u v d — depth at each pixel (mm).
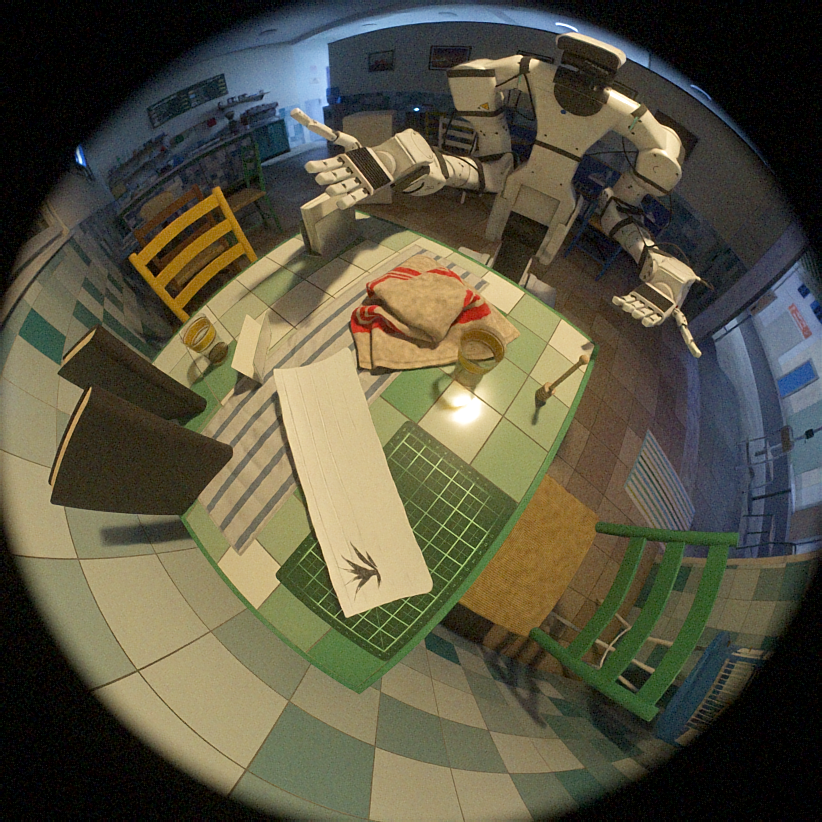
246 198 1093
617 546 915
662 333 1512
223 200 445
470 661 561
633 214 373
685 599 494
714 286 1140
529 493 286
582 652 280
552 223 467
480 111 262
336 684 236
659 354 1404
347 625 215
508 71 135
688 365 1433
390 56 976
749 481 1067
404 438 298
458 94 228
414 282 321
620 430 1138
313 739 101
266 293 371
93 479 86
